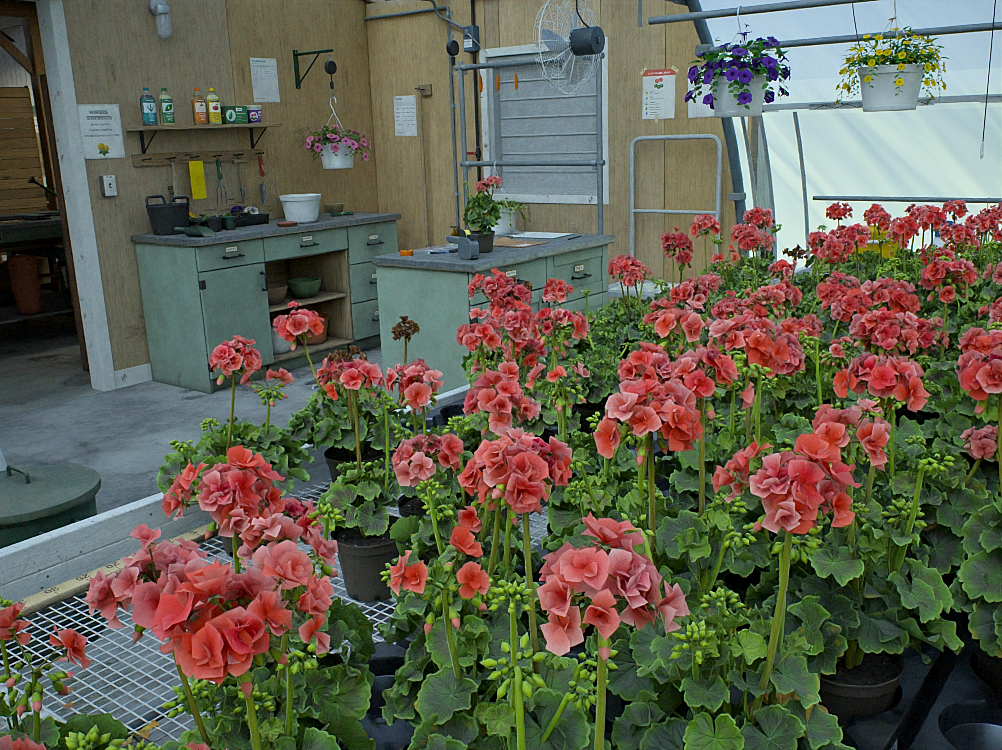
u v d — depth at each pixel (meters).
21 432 4.934
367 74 7.000
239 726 0.727
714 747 0.713
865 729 0.943
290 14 6.393
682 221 5.717
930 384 1.457
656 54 5.586
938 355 1.808
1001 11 4.049
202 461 1.420
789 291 1.948
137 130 5.573
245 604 0.566
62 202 5.922
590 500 1.129
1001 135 4.449
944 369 1.752
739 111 4.130
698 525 0.913
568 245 4.605
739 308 1.792
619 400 0.861
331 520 1.351
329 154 6.321
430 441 1.093
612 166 5.930
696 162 5.579
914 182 4.815
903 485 1.156
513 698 0.690
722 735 0.713
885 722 0.953
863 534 0.951
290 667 0.687
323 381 1.305
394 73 6.865
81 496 2.689
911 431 1.338
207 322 5.429
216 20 5.957
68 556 1.466
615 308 2.535
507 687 0.582
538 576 1.324
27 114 9.223
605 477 1.180
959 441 1.353
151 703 1.298
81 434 4.863
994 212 3.532
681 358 0.990
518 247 4.564
